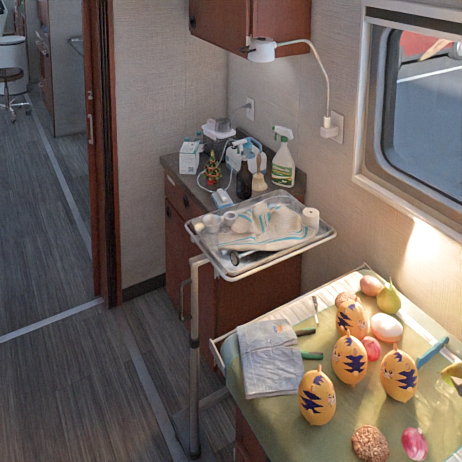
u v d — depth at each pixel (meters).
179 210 2.198
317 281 2.069
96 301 2.517
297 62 2.077
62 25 4.407
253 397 1.207
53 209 3.351
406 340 1.378
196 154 2.188
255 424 1.186
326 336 1.388
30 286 2.619
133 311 2.456
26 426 1.877
